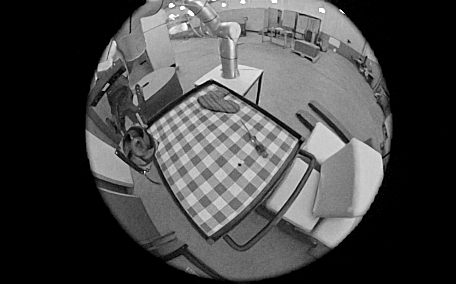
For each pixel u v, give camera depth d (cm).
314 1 448.9
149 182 81.5
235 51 64.4
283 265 32.9
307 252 36.6
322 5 423.8
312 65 254.9
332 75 232.4
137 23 10.4
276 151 38.1
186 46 421.9
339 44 666.5
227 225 23.8
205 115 48.7
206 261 39.5
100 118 61.8
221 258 43.5
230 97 55.5
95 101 7.7
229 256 45.4
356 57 572.0
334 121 115.2
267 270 31.6
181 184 31.0
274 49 319.5
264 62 232.2
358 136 107.0
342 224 24.4
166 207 69.3
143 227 40.3
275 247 49.1
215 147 39.4
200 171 34.1
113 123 14.3
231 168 34.8
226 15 635.5
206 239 19.1
